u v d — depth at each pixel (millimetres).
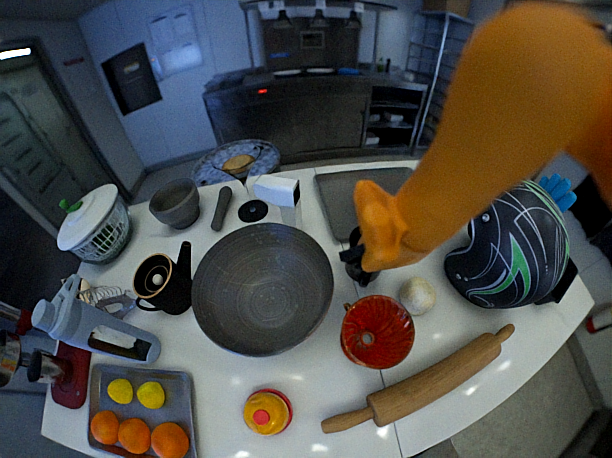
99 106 1285
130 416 231
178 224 506
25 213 627
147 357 288
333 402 282
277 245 419
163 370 305
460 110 78
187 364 318
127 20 875
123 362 301
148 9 883
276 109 1637
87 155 1975
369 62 1799
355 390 292
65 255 983
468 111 73
